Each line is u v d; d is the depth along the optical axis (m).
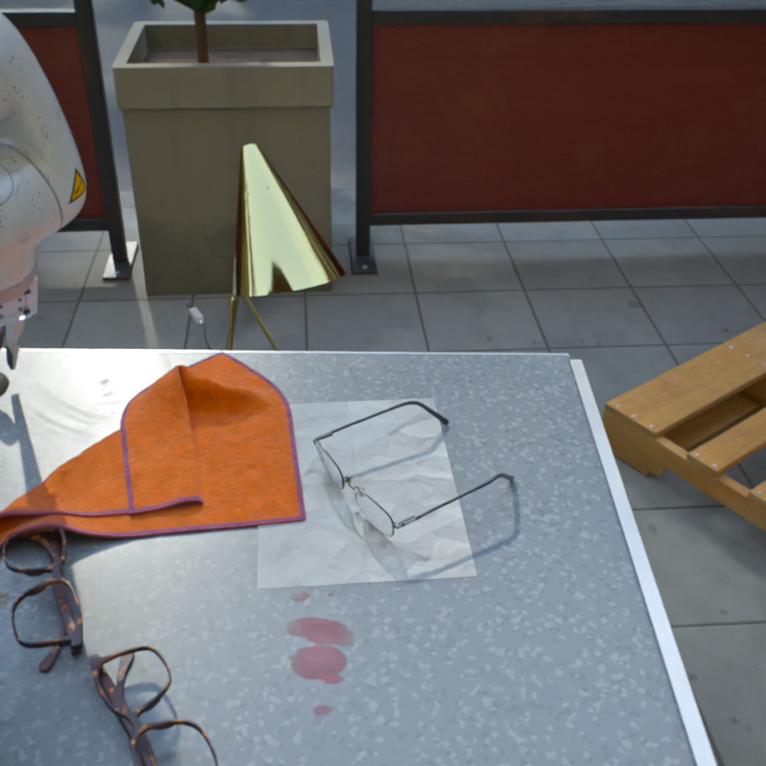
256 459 0.855
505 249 2.867
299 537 0.777
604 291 2.662
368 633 0.696
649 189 2.762
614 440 2.044
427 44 2.491
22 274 0.750
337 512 0.802
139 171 2.415
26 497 0.798
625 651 0.686
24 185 0.704
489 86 2.564
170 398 0.896
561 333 2.475
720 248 2.892
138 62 2.472
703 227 3.013
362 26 2.439
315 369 0.979
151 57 2.557
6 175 0.697
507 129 2.632
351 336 2.449
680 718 0.641
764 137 2.702
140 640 0.688
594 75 2.569
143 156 2.395
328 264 1.735
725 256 2.849
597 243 2.909
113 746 0.617
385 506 0.809
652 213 2.792
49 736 0.622
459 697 0.652
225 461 0.852
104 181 2.609
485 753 0.616
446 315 2.543
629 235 2.958
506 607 0.719
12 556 0.755
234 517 0.793
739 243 2.922
